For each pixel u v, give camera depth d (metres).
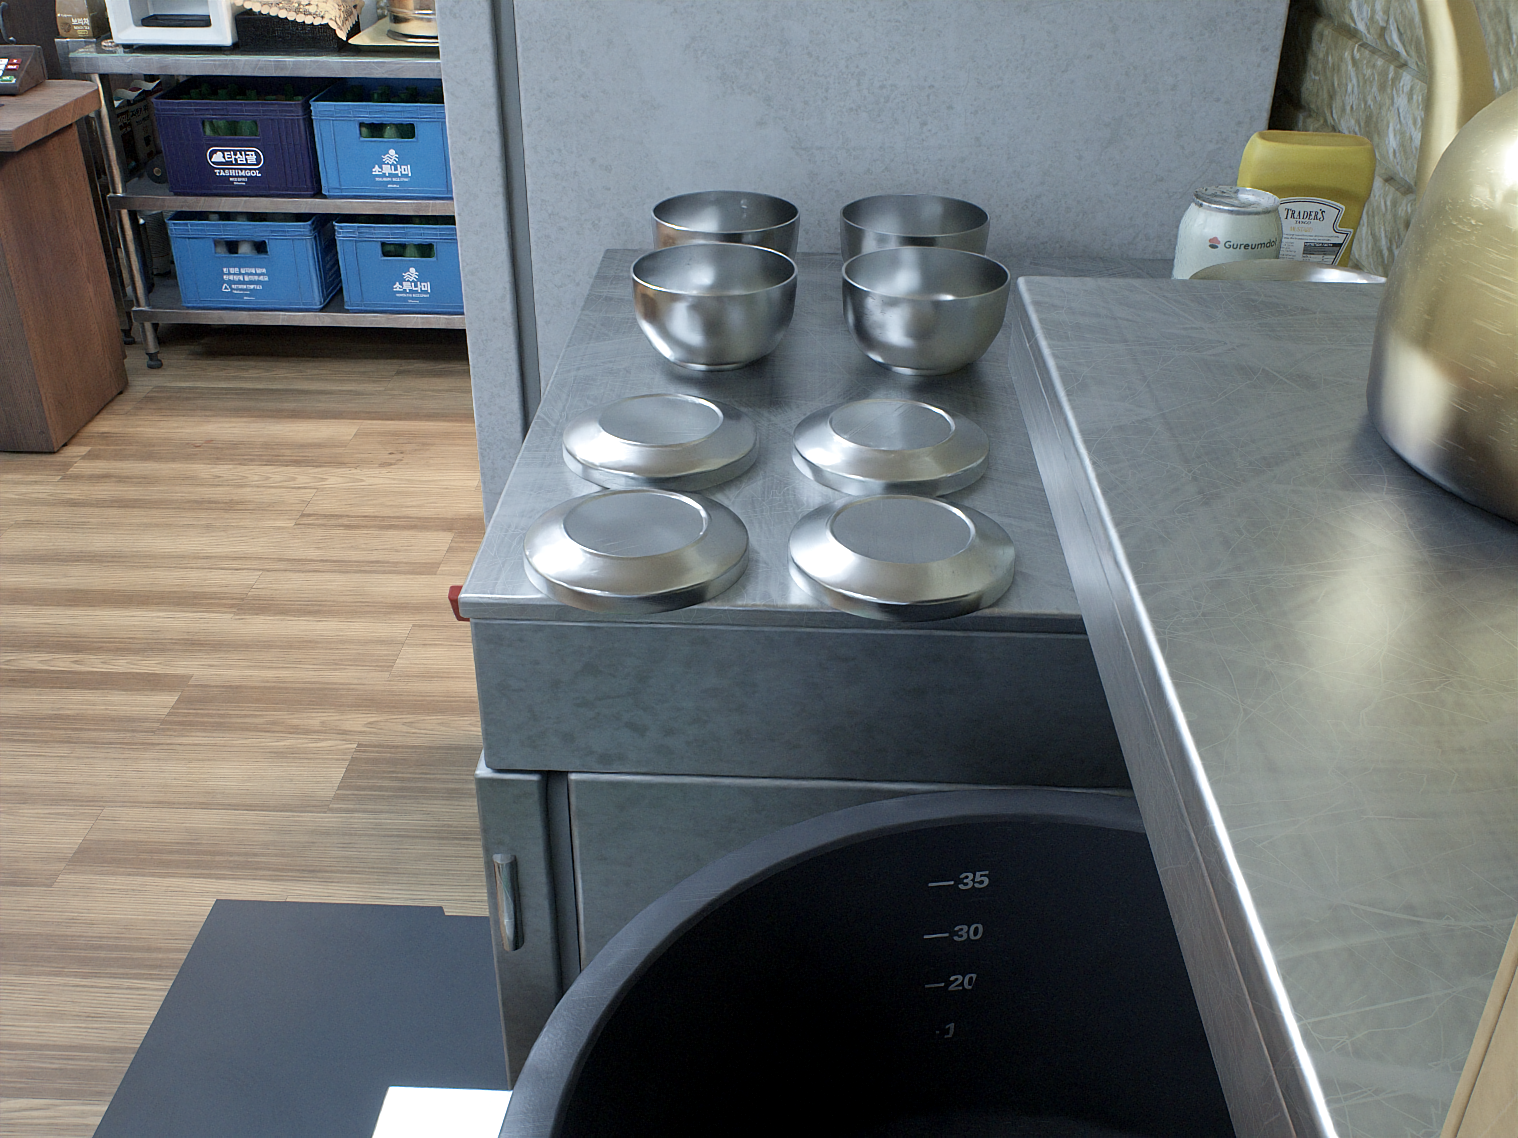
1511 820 0.251
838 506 0.708
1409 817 0.251
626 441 0.767
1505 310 0.329
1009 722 0.689
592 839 0.734
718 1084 0.617
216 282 3.739
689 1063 0.593
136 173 3.857
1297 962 0.221
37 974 1.979
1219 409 0.404
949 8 1.064
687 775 0.715
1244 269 0.728
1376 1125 0.195
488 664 0.685
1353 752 0.267
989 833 0.620
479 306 1.191
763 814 0.722
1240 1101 0.231
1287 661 0.294
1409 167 0.913
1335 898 0.234
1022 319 0.486
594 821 0.728
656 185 1.136
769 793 0.715
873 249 0.976
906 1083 0.687
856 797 0.714
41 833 2.232
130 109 3.860
